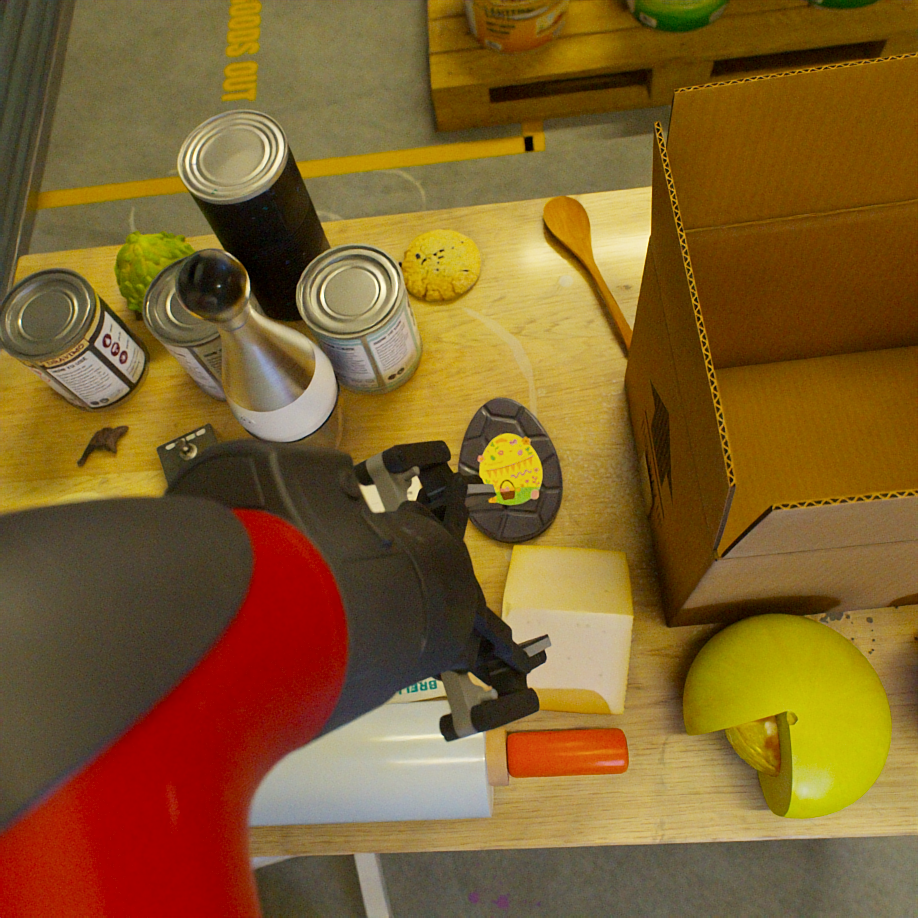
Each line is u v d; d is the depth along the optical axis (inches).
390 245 36.01
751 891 55.18
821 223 23.73
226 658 8.19
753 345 30.25
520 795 27.15
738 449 30.50
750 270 25.67
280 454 11.00
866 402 30.56
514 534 30.08
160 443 33.71
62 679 6.69
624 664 25.80
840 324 29.24
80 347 30.87
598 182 78.20
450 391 33.00
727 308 27.69
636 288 33.74
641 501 30.37
